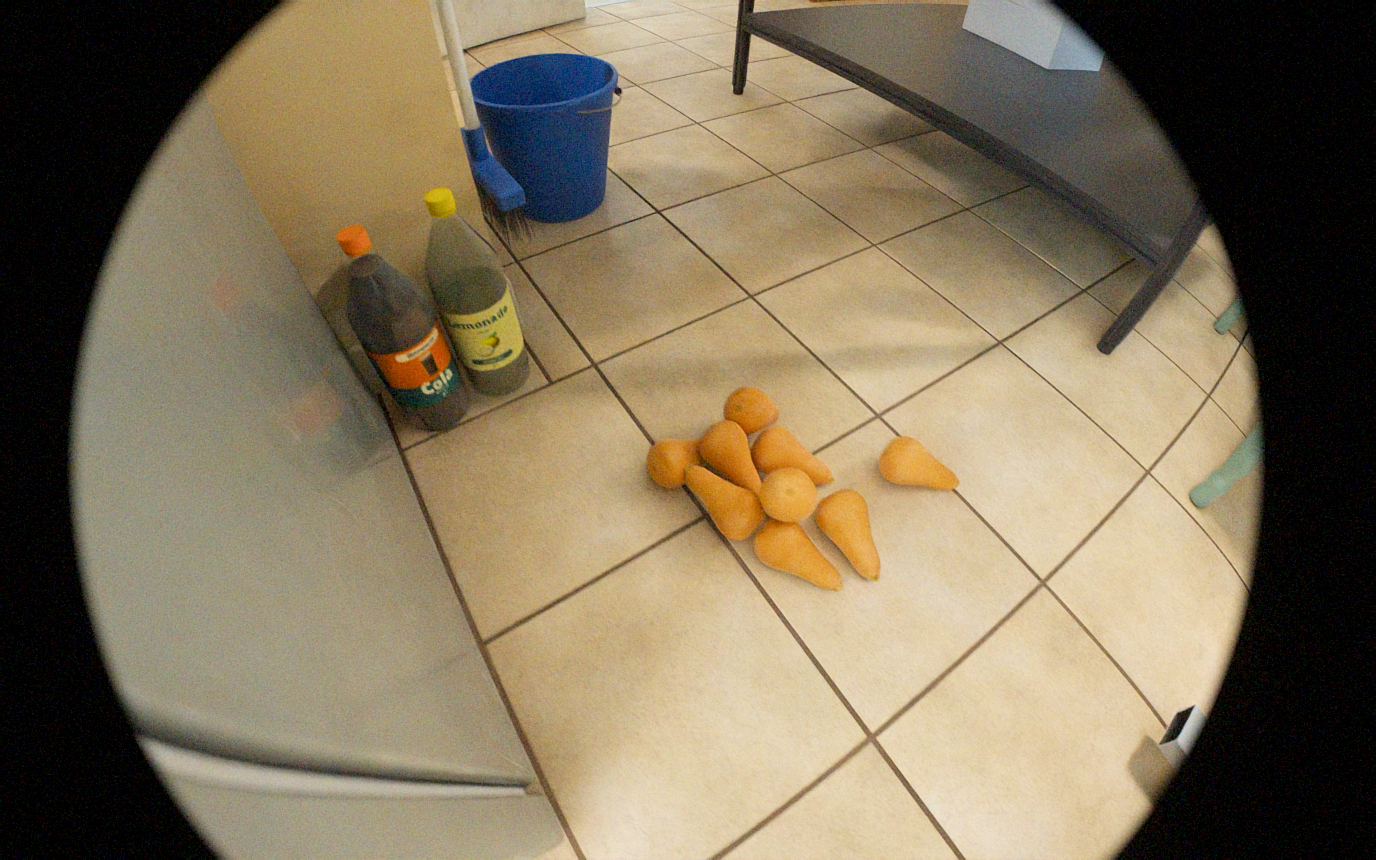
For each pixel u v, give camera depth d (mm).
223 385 236
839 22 1281
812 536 697
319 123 525
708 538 694
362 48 494
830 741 559
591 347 887
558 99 1072
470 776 326
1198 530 699
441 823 233
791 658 610
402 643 327
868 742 559
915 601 648
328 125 533
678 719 572
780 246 1052
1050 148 897
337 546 298
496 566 670
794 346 894
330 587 258
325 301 683
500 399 823
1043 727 559
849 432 796
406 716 268
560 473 748
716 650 615
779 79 1571
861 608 643
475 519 706
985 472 756
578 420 801
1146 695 571
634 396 829
